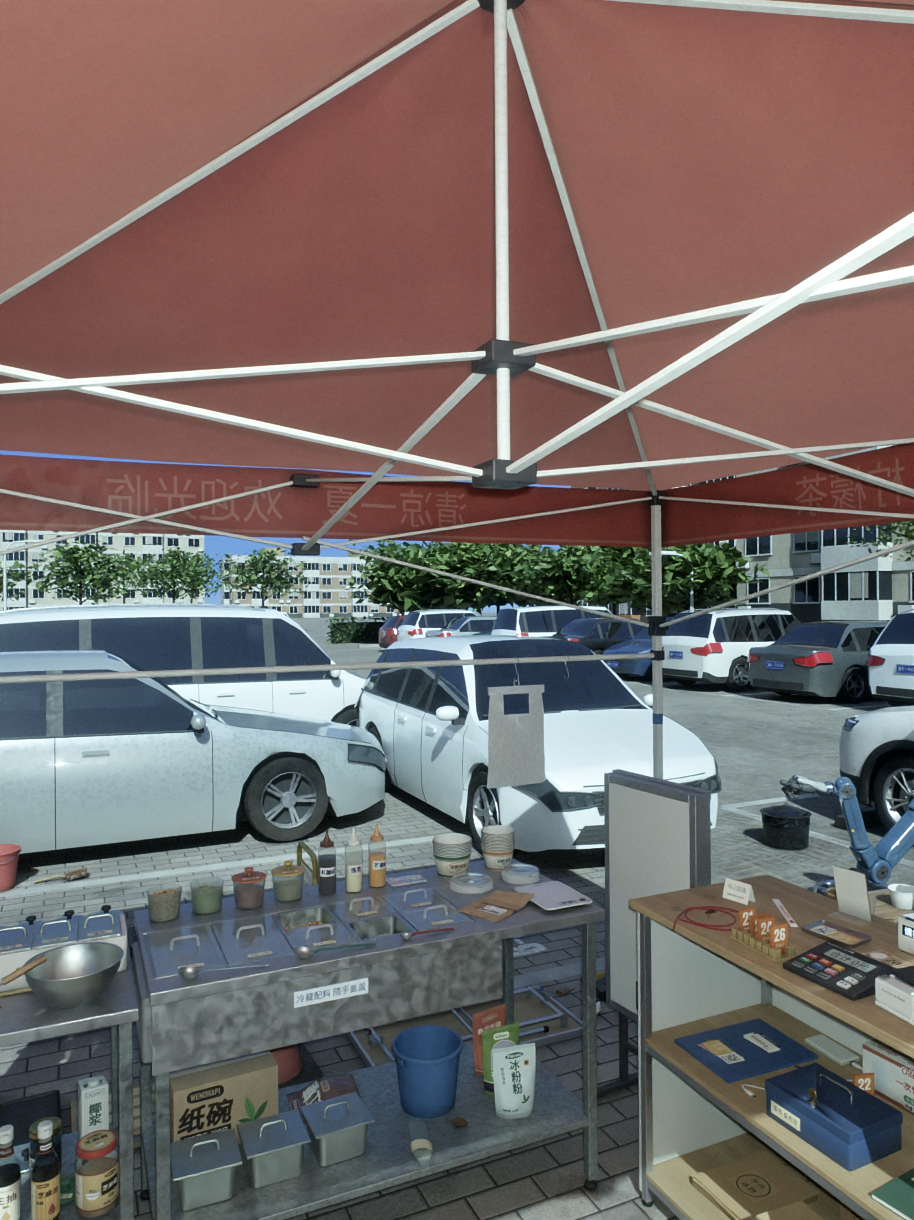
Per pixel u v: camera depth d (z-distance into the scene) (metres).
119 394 1.266
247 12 1.236
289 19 1.320
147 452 2.610
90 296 1.986
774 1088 2.107
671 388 2.587
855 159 1.545
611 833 3.130
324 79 1.615
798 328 2.031
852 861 5.888
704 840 2.791
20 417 2.337
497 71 1.529
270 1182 2.298
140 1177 2.665
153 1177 2.335
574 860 5.962
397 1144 2.471
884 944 2.197
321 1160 2.369
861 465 2.605
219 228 1.875
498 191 1.529
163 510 2.696
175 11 1.148
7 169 1.338
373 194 1.862
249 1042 2.145
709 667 17.232
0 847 5.575
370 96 1.685
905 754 6.307
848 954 2.043
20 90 1.170
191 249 1.910
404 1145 2.466
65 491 2.585
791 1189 2.399
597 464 3.162
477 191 1.918
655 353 2.435
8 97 1.175
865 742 6.582
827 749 10.460
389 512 3.016
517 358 1.500
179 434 2.513
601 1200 2.546
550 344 1.380
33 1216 2.092
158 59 1.245
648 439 3.025
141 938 2.380
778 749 10.488
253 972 2.151
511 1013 3.085
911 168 1.515
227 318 2.098
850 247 1.742
